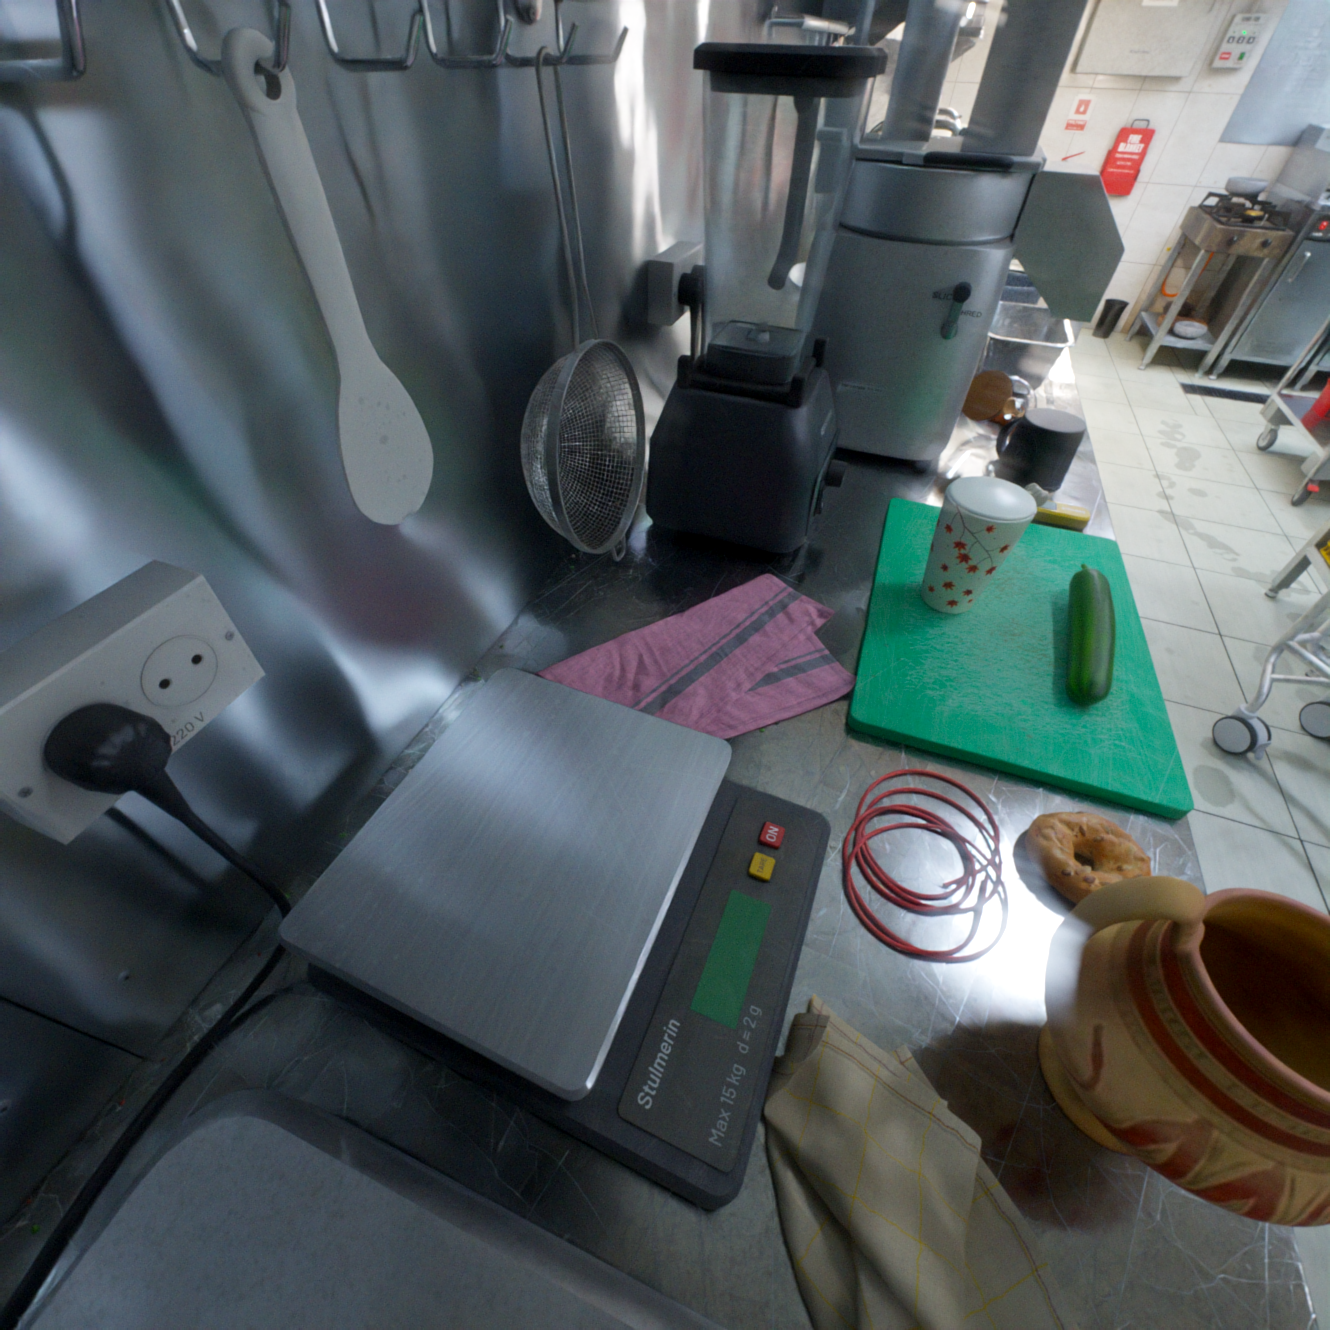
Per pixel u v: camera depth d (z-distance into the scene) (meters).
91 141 0.255
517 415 0.604
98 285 0.270
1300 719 1.751
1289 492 2.707
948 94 3.758
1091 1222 0.355
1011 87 0.708
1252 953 0.365
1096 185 0.753
